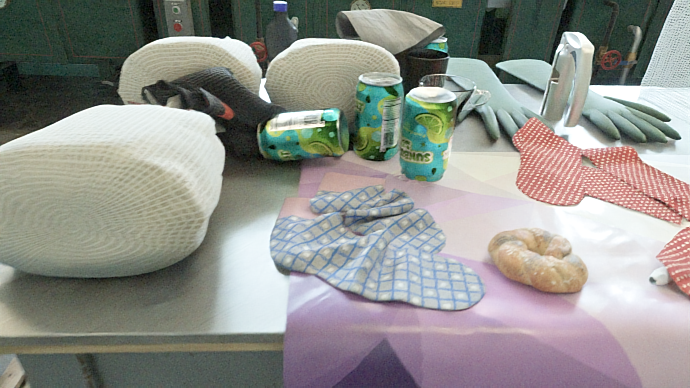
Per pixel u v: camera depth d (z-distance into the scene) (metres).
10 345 0.385
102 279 0.439
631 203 0.584
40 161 0.377
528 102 0.911
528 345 0.396
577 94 0.748
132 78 0.667
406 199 0.539
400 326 0.396
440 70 0.780
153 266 0.426
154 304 0.413
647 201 0.591
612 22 2.297
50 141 0.385
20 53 2.394
